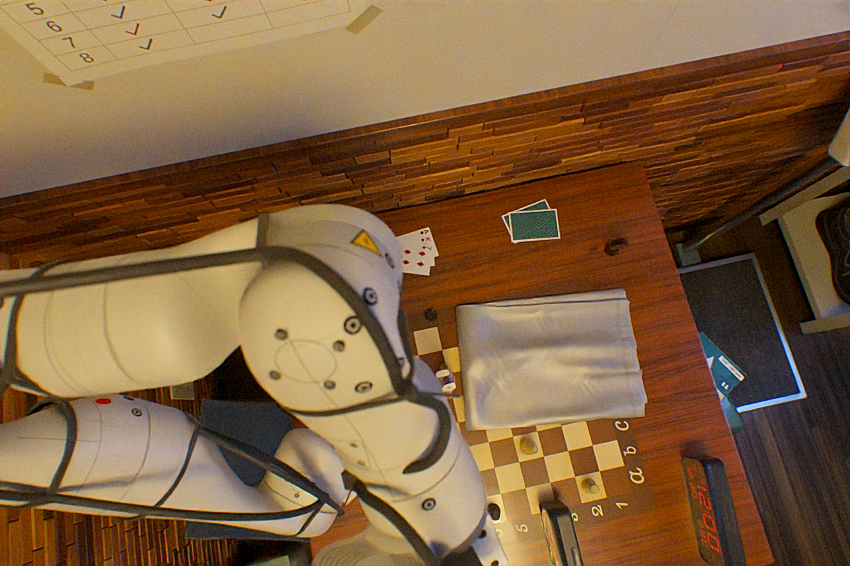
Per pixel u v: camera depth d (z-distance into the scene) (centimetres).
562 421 89.9
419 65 62.0
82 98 55.4
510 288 96.6
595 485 85.3
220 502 48.0
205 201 82.2
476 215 99.8
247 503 51.5
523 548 87.0
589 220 99.4
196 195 79.8
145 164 70.0
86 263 26.5
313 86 61.6
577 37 63.3
